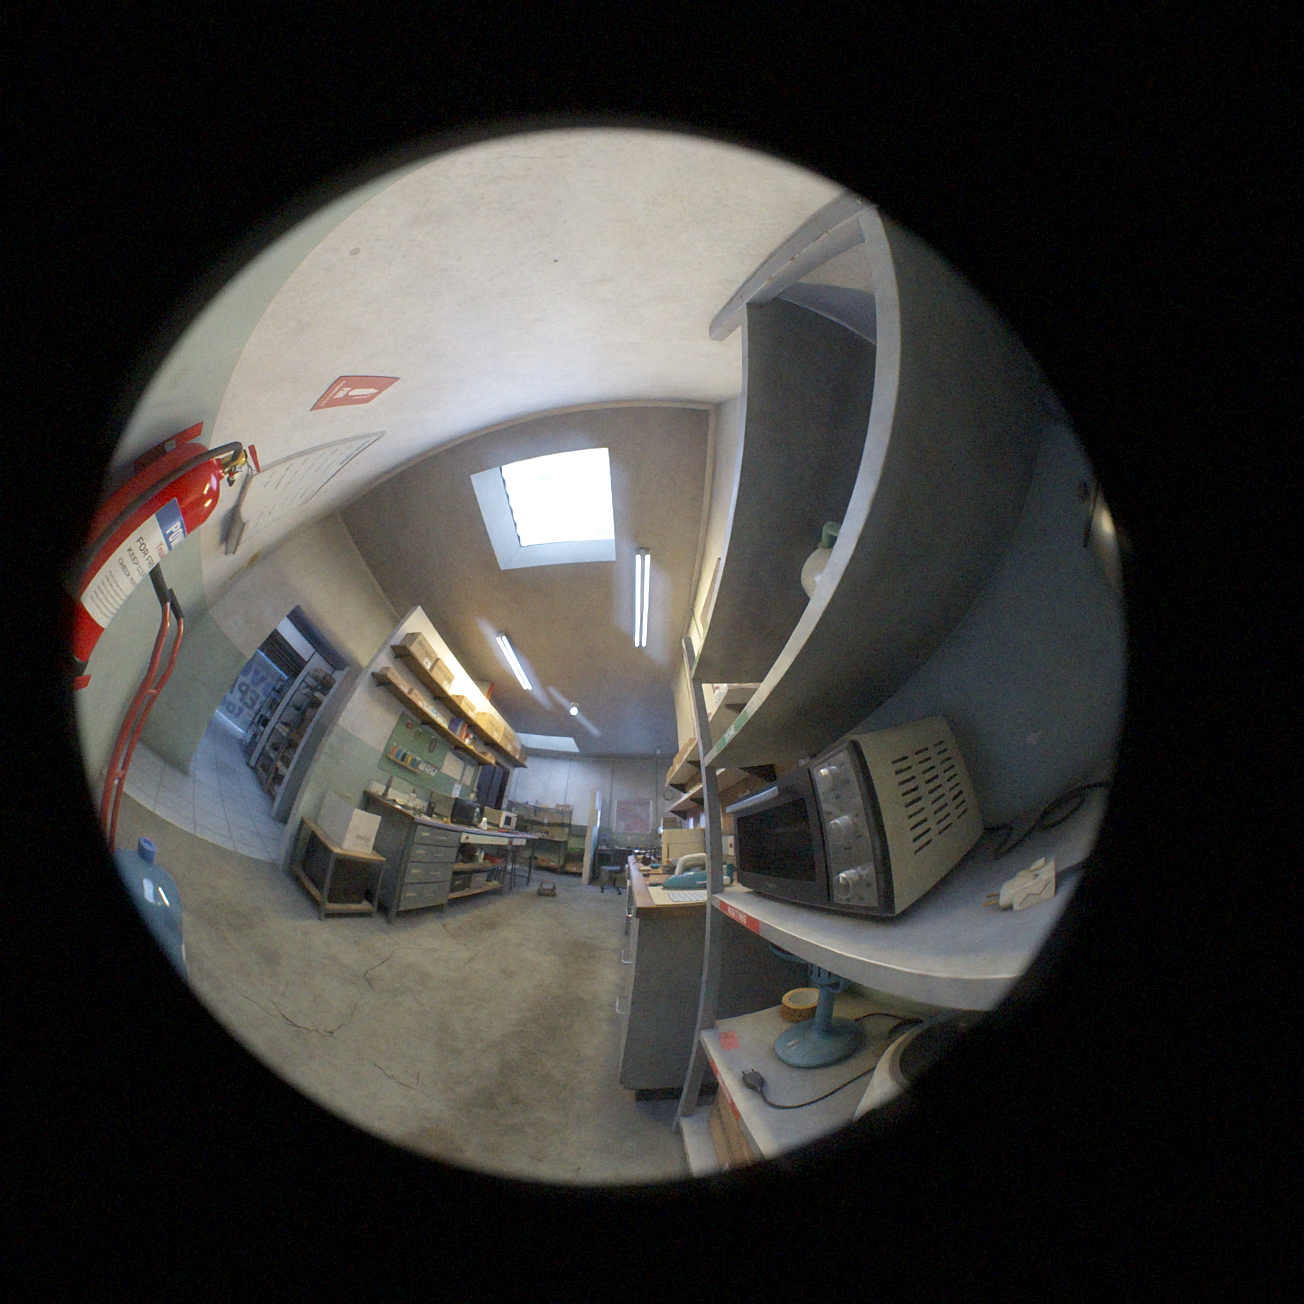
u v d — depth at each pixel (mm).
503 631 2962
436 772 2272
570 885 3246
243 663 704
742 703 1042
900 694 292
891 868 77
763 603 567
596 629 2811
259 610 857
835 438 223
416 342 140
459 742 2538
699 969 306
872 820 124
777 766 789
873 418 62
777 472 322
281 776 1247
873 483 96
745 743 482
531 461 1953
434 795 1948
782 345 127
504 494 2141
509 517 2323
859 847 125
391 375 202
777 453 293
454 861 1492
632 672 3362
